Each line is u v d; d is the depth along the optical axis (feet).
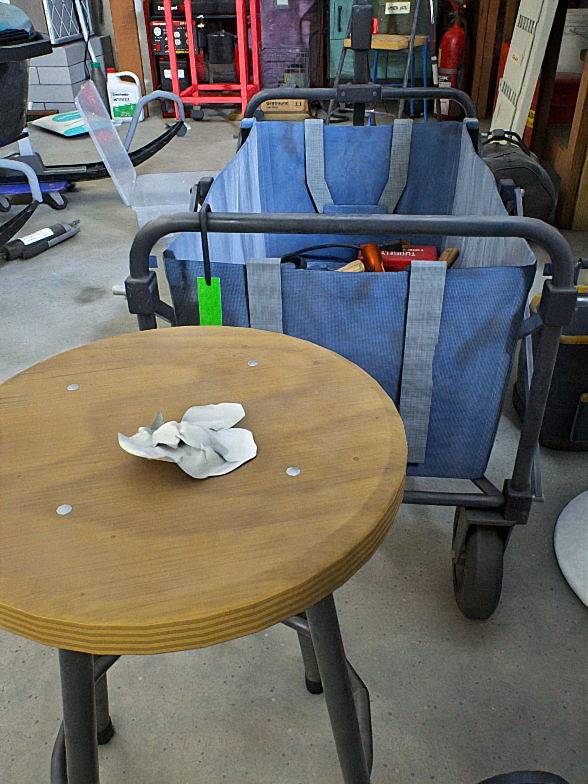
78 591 1.159
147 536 1.266
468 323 2.558
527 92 8.346
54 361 1.827
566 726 2.843
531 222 2.261
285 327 2.666
